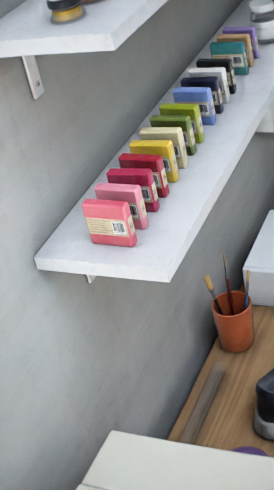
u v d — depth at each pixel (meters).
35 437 0.945
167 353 1.300
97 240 0.904
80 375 1.038
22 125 0.877
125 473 0.924
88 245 0.911
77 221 0.960
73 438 1.032
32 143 0.898
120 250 0.889
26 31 0.754
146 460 0.935
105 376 1.104
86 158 1.013
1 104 0.837
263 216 1.742
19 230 0.888
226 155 1.015
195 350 1.417
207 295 1.451
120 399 1.153
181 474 0.904
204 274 1.428
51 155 0.937
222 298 1.392
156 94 1.191
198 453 0.926
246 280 1.310
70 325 1.006
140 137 1.006
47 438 0.971
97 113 1.030
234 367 1.359
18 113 0.868
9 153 0.859
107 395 1.114
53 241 0.934
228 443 1.218
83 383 1.047
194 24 1.311
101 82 1.034
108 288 1.094
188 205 0.935
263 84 1.173
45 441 0.967
